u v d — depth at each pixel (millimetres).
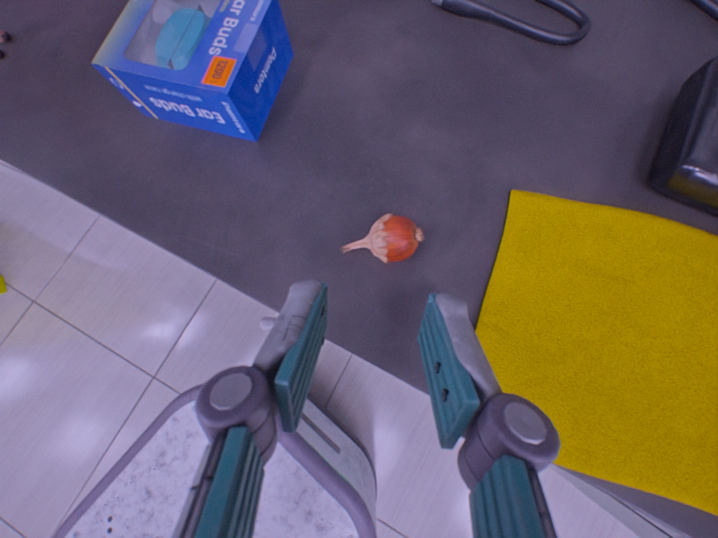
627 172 175
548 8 208
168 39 168
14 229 798
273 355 65
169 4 192
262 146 189
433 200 176
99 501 400
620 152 179
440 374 75
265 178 184
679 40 197
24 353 715
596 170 176
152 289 742
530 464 50
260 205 179
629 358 149
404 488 617
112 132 196
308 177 183
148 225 179
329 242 172
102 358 705
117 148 193
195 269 750
